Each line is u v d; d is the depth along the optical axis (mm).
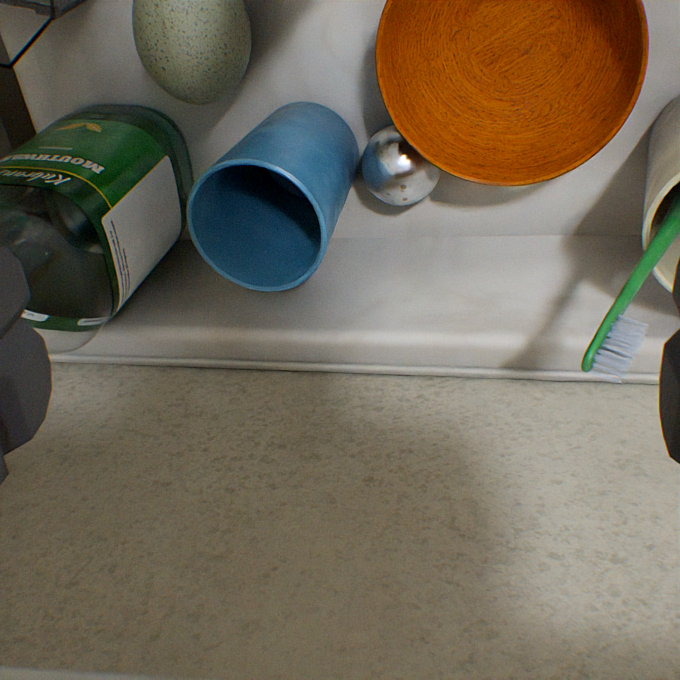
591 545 332
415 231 499
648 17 402
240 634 322
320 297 476
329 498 375
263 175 491
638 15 355
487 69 427
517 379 426
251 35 456
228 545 361
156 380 472
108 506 392
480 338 422
